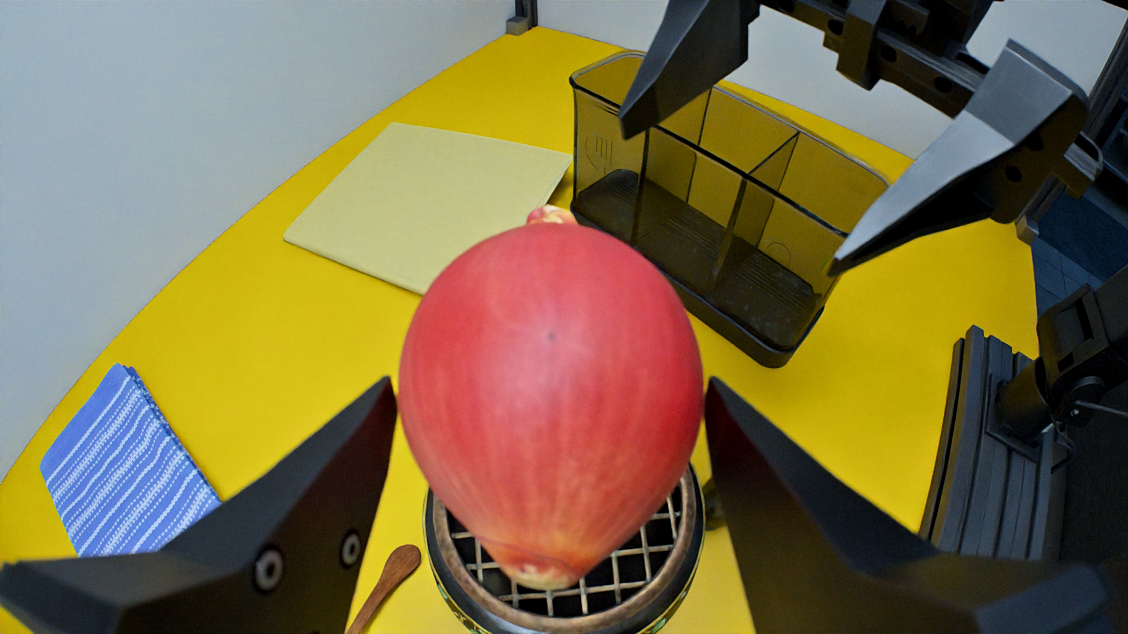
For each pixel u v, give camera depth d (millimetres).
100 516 329
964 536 309
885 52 133
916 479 378
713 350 457
